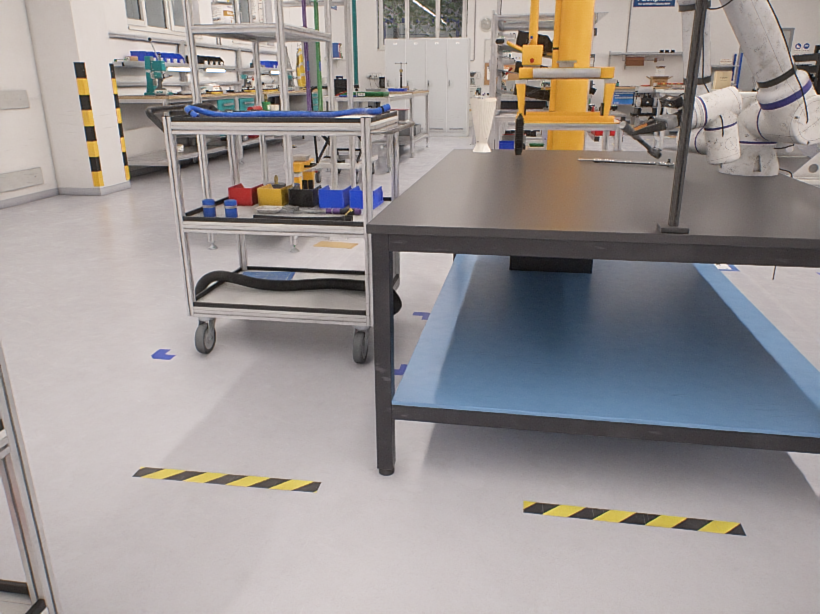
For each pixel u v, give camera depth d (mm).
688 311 2401
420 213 1709
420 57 12438
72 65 5950
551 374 1890
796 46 14576
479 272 2900
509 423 1701
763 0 1987
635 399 1740
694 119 2104
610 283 2735
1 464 1017
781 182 2202
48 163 6229
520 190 2061
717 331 2209
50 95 6077
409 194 1996
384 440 1782
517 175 2388
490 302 2506
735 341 2124
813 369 1916
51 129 6186
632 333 2194
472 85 15521
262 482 1790
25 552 1072
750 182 2205
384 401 1743
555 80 4907
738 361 1973
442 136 12877
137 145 7651
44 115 6146
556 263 2887
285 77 3859
